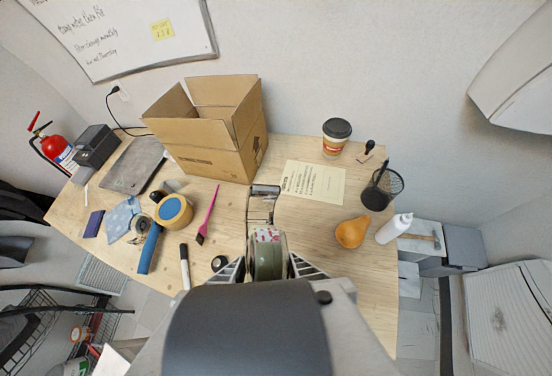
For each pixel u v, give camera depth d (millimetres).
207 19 374
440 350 844
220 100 533
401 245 783
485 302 627
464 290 828
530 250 521
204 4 342
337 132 472
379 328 330
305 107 564
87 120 887
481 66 292
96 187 645
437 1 237
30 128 570
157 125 406
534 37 213
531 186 489
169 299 1201
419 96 422
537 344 442
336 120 507
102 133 677
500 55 253
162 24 390
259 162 584
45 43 468
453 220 849
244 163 473
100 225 537
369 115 524
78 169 693
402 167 662
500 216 680
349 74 438
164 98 462
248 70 498
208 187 572
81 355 856
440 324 926
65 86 648
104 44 444
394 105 471
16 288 624
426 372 799
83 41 434
